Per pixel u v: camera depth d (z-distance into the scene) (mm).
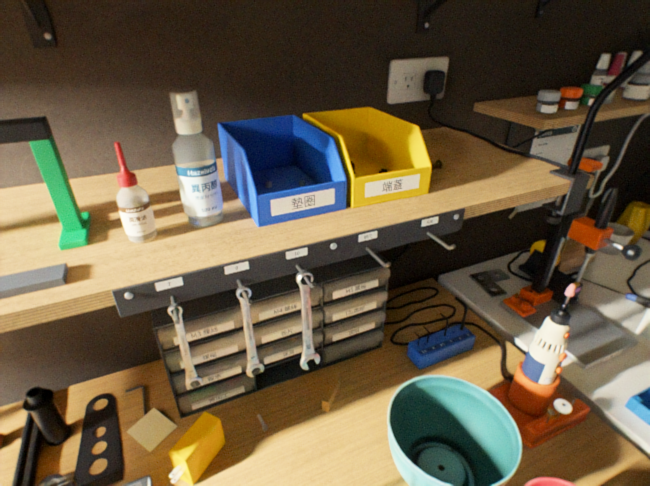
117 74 512
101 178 547
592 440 593
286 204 419
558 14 756
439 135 717
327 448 586
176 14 508
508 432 507
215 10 524
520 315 811
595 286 919
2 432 613
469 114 781
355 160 591
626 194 1113
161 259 367
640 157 1101
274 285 610
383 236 425
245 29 549
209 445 552
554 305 837
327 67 621
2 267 358
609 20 816
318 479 547
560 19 763
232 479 548
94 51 491
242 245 388
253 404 652
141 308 347
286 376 698
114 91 520
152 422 621
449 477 531
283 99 616
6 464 569
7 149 502
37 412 556
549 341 559
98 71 503
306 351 426
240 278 375
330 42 605
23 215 450
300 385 685
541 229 1068
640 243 1084
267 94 602
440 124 738
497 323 816
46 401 560
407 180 468
